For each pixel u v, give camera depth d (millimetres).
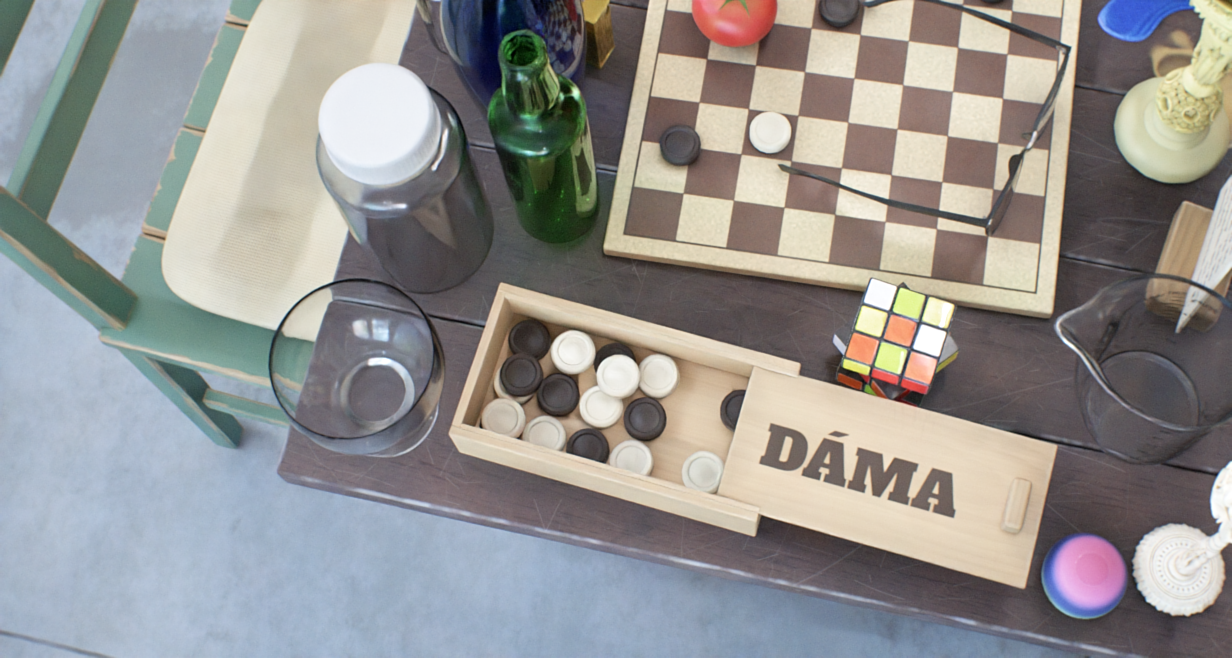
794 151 1120
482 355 1051
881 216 1102
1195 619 1017
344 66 1461
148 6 2054
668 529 1055
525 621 1783
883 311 1033
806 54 1143
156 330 1420
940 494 1009
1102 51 1144
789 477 1018
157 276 1436
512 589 1795
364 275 1123
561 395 1074
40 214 1290
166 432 1875
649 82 1143
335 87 950
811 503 1012
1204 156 1098
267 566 1818
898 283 1086
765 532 1051
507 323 1091
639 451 1060
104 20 1313
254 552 1824
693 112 1134
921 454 1018
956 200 1102
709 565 1047
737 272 1104
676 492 1016
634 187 1119
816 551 1045
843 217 1103
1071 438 1059
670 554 1050
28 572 1832
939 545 1000
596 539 1056
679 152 1116
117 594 1818
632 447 1061
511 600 1791
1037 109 1120
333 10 1476
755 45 1147
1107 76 1138
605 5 1105
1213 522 1036
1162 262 1069
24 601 1822
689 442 1068
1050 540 1039
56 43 2045
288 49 1466
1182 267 1065
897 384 1035
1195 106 1056
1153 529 1037
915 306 1033
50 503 1856
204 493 1849
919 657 1746
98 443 1875
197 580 1818
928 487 1011
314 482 1081
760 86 1137
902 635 1754
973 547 998
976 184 1105
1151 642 1015
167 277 1414
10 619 1816
